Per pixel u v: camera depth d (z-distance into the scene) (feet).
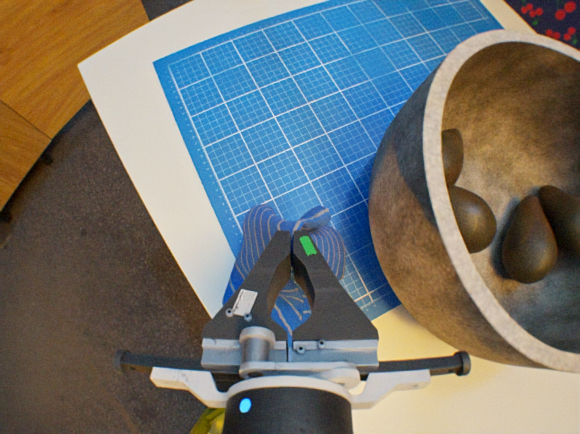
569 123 0.992
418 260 0.734
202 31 1.460
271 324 0.497
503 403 1.072
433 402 1.078
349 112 1.351
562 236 0.959
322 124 1.332
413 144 0.717
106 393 3.132
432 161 0.661
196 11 1.496
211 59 1.404
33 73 2.733
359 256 1.202
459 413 1.066
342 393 0.393
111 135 1.310
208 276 1.179
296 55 1.420
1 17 2.128
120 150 1.294
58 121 3.438
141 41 1.442
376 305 1.158
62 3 2.493
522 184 1.235
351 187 1.267
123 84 1.376
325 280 0.564
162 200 1.245
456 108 1.184
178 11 1.496
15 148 3.054
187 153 1.296
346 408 0.382
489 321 0.587
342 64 1.415
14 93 2.679
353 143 1.315
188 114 1.329
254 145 1.300
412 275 0.783
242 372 0.413
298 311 1.096
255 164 1.280
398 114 0.928
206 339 0.480
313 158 1.293
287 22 1.472
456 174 0.940
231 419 0.367
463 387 1.092
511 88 1.040
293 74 1.392
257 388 0.378
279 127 1.323
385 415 1.067
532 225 1.018
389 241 0.858
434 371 0.452
